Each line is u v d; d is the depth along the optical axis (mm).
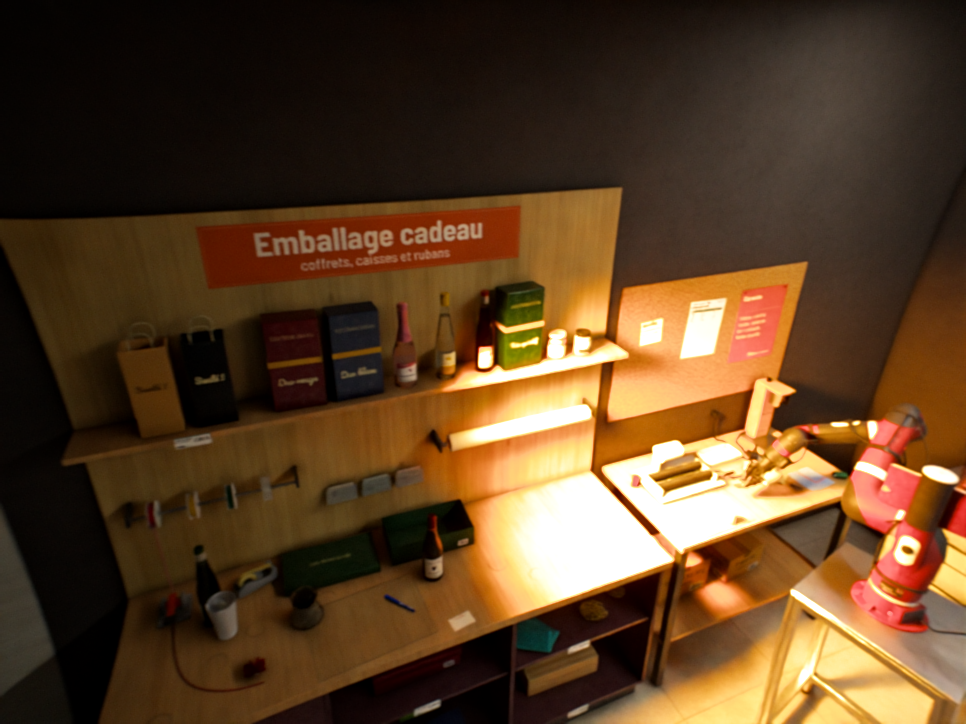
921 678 2048
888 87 2734
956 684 2049
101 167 1683
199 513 2116
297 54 1755
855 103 2697
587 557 2436
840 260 3096
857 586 2339
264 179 1852
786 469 3010
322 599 2226
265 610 2180
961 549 2812
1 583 2058
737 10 2274
